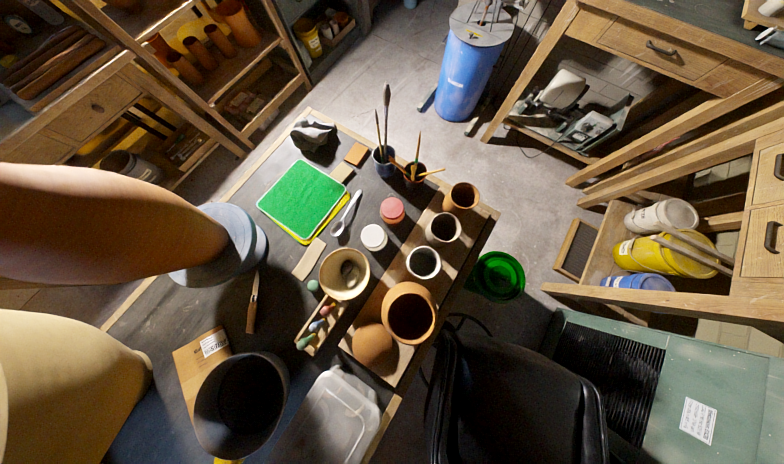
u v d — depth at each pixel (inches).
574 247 51.62
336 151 25.67
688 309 24.12
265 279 21.42
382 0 79.39
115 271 10.88
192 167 52.24
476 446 17.34
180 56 43.00
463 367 19.50
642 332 30.09
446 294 20.99
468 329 47.49
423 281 20.67
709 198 46.03
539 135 52.84
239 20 45.58
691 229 35.16
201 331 20.07
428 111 64.67
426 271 20.52
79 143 33.91
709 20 24.85
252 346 19.70
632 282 36.47
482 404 18.16
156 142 61.64
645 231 40.43
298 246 22.38
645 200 48.93
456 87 51.74
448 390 18.47
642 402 26.82
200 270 17.64
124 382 14.59
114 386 13.68
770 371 19.05
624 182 44.48
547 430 17.57
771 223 21.24
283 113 64.52
